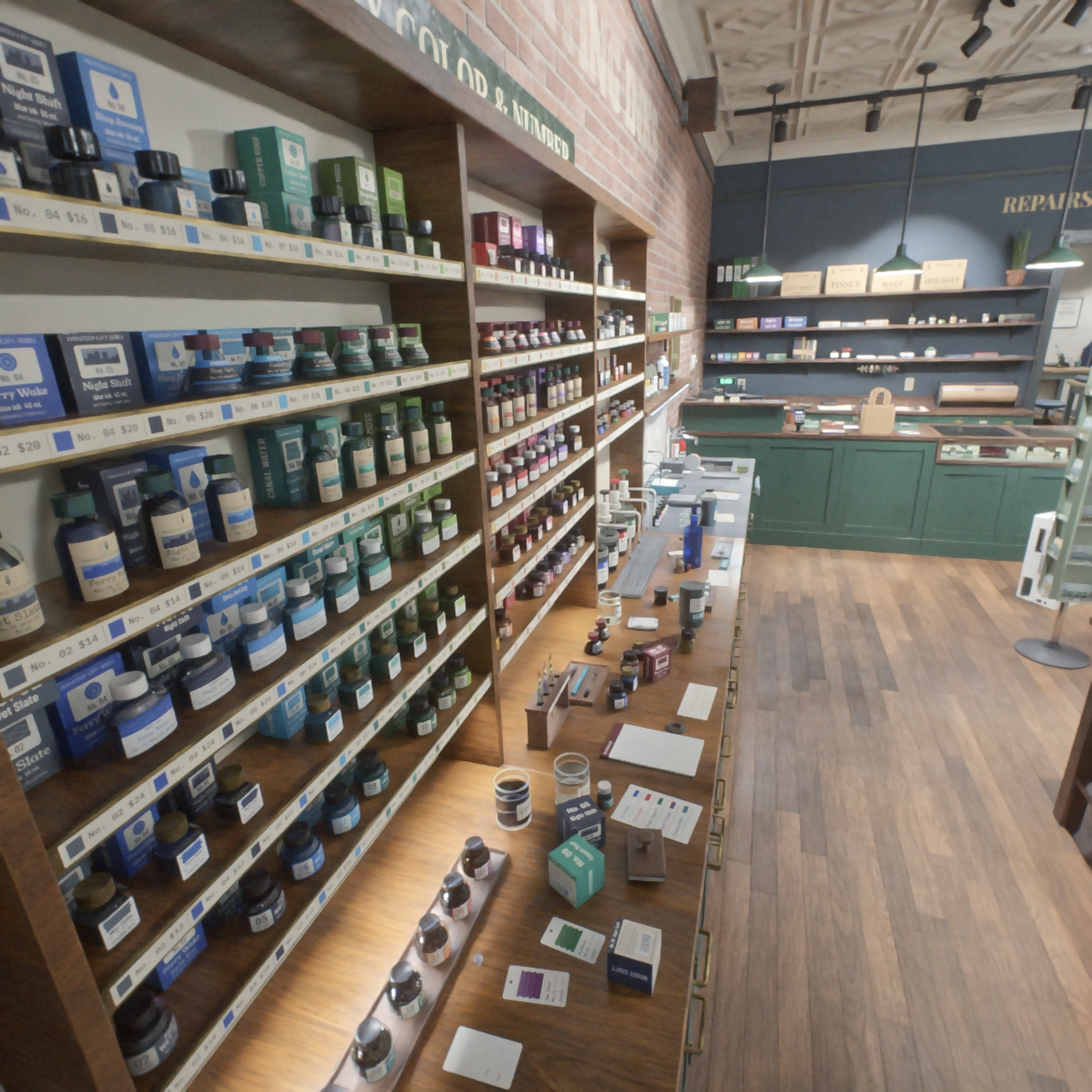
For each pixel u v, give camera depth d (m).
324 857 0.857
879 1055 1.648
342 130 0.948
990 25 3.670
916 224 5.945
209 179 0.663
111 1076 0.538
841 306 6.346
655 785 1.307
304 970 0.953
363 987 0.925
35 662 0.458
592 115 2.263
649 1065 0.817
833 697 3.186
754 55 3.994
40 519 0.590
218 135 0.742
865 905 2.065
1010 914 2.019
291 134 0.766
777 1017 1.745
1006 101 5.022
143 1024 0.606
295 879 0.815
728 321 6.503
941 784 2.580
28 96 0.498
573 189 1.497
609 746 1.421
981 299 5.980
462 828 1.211
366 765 0.952
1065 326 10.338
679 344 4.793
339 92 0.834
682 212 4.531
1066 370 9.697
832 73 4.340
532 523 1.582
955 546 4.893
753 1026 1.724
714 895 2.118
